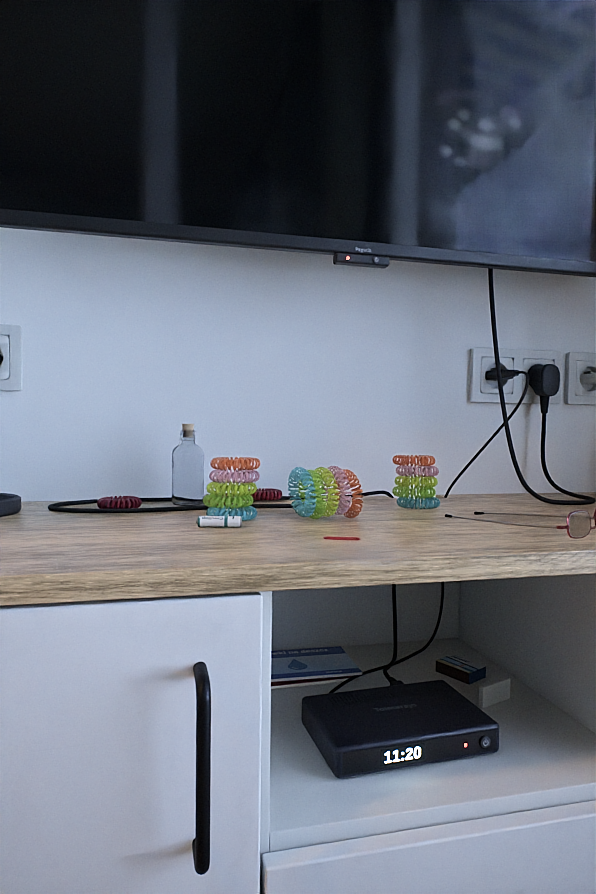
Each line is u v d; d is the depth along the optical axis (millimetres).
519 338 933
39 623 406
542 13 790
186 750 433
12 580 399
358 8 730
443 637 914
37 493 775
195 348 815
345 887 467
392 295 880
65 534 546
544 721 659
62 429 779
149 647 424
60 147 657
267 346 839
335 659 800
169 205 687
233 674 439
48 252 766
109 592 414
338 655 815
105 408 791
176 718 430
